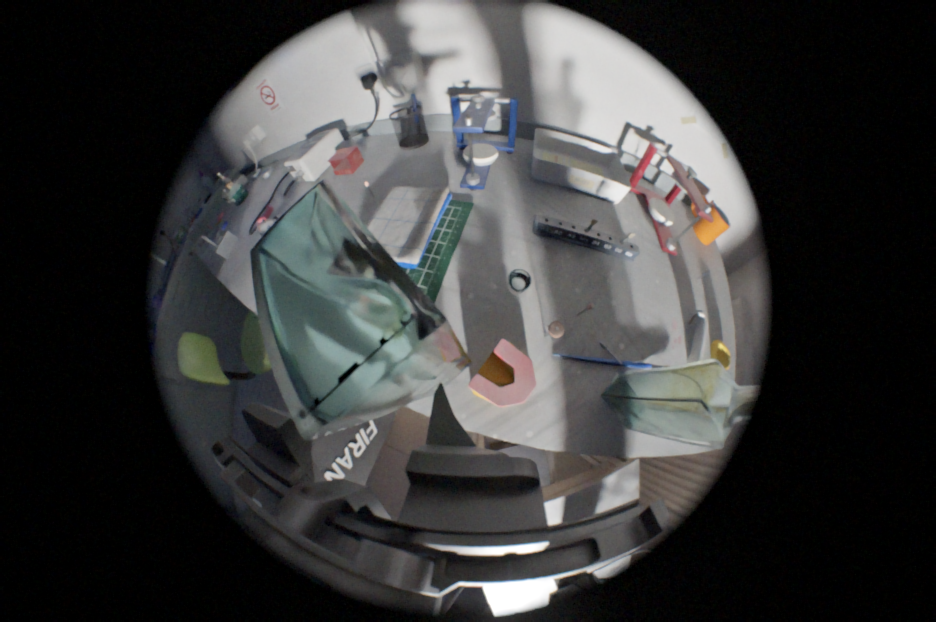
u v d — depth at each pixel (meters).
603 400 0.214
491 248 0.303
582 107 0.275
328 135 0.388
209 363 0.400
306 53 0.180
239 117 0.324
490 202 0.335
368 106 0.402
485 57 0.235
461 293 0.283
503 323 0.264
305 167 0.383
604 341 0.240
